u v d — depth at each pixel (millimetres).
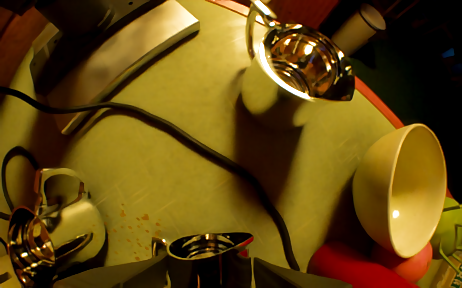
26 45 132
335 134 164
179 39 152
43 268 81
